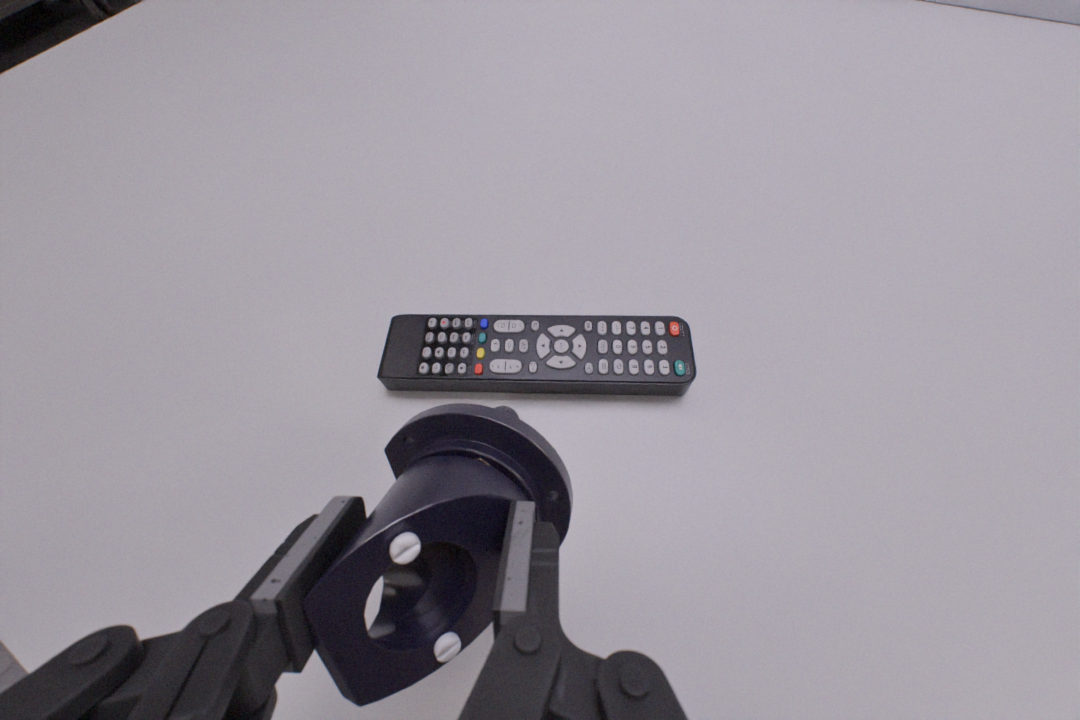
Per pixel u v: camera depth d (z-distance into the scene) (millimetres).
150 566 224
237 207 357
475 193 349
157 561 225
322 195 358
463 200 346
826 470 228
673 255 306
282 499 237
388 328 289
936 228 304
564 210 334
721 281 292
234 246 335
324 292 307
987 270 285
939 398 244
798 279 290
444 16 499
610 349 247
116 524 235
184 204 362
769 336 270
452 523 110
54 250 344
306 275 316
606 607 203
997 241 296
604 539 218
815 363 259
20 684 69
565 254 312
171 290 316
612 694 67
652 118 384
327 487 239
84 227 355
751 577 206
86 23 2236
